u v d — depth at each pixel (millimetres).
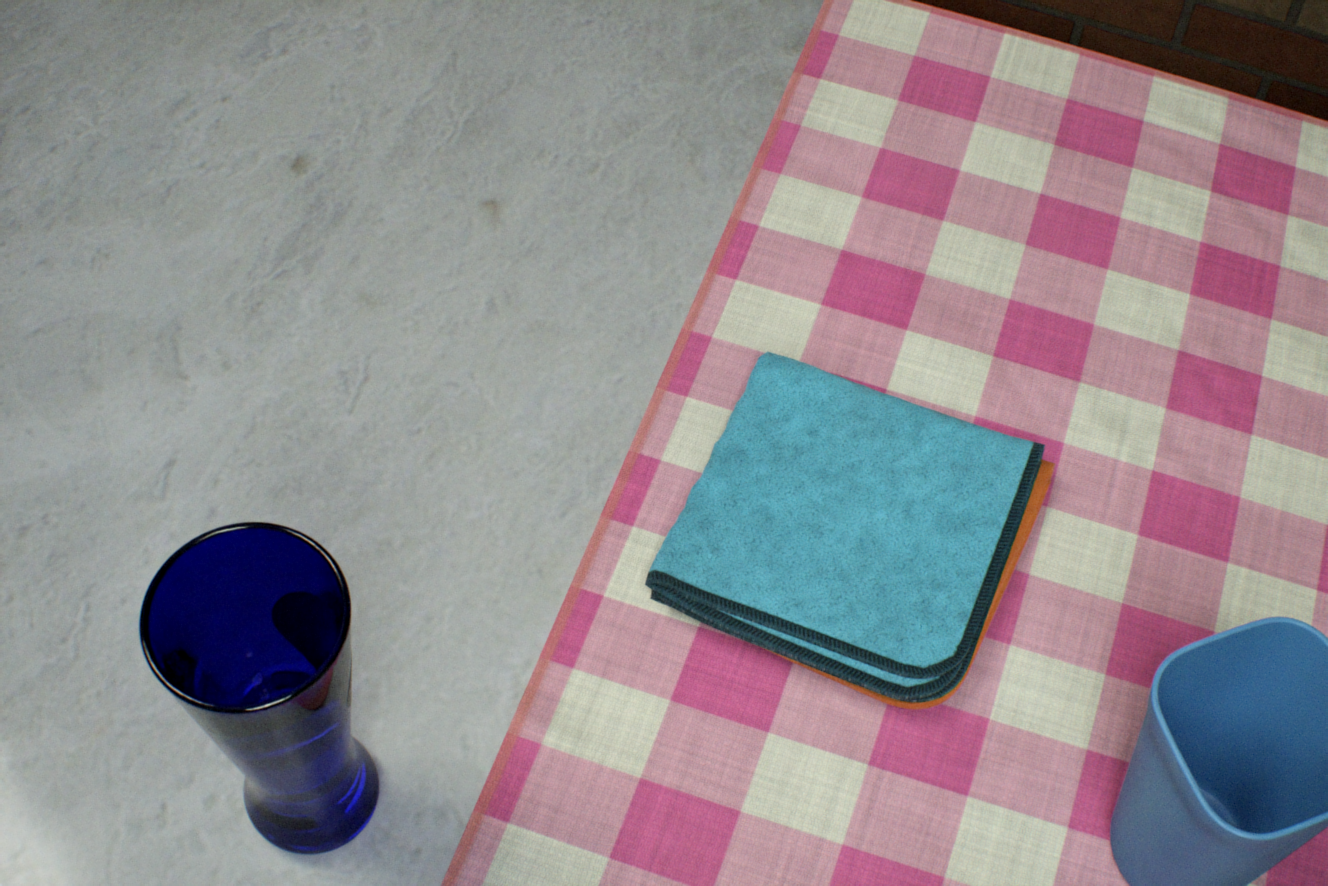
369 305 691
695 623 616
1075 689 605
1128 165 742
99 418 658
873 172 735
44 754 581
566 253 708
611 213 720
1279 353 689
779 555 612
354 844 568
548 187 727
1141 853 537
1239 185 738
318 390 668
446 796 579
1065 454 659
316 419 660
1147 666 610
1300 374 683
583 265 704
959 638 596
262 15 781
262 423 659
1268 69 1900
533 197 724
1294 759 533
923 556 613
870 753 590
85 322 683
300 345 679
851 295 698
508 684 602
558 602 620
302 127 743
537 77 762
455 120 747
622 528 636
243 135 740
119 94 753
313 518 636
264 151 735
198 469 647
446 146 738
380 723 593
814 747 591
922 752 591
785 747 590
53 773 578
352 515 638
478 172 731
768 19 787
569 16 784
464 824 574
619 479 647
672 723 594
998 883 565
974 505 625
